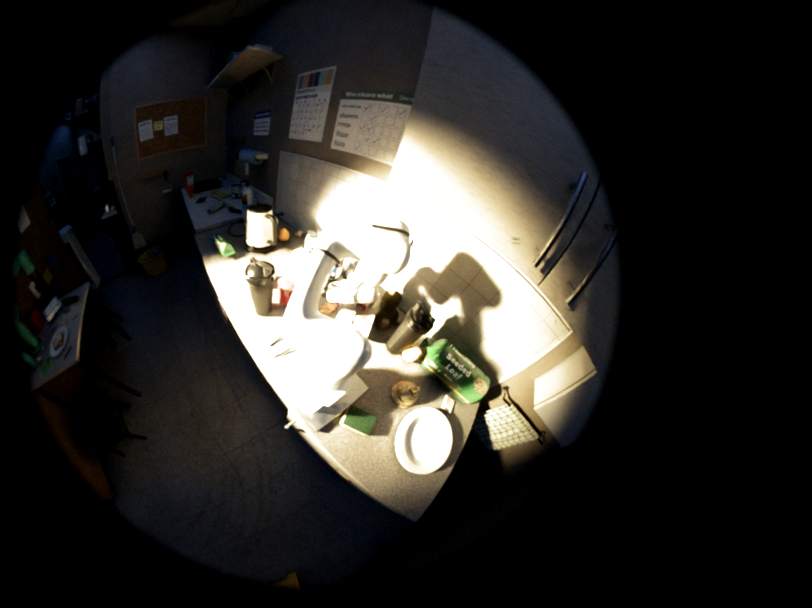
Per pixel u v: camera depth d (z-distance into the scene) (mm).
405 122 415
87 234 1942
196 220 1054
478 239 412
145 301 1450
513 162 129
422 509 203
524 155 108
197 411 945
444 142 201
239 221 998
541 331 286
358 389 482
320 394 393
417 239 586
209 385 1111
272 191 1202
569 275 102
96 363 806
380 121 474
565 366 184
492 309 434
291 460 855
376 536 409
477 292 467
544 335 276
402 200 568
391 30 182
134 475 381
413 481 281
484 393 388
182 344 1276
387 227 311
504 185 159
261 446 891
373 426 392
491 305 434
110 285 1426
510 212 168
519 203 150
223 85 922
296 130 781
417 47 194
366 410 449
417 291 664
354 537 420
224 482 636
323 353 285
